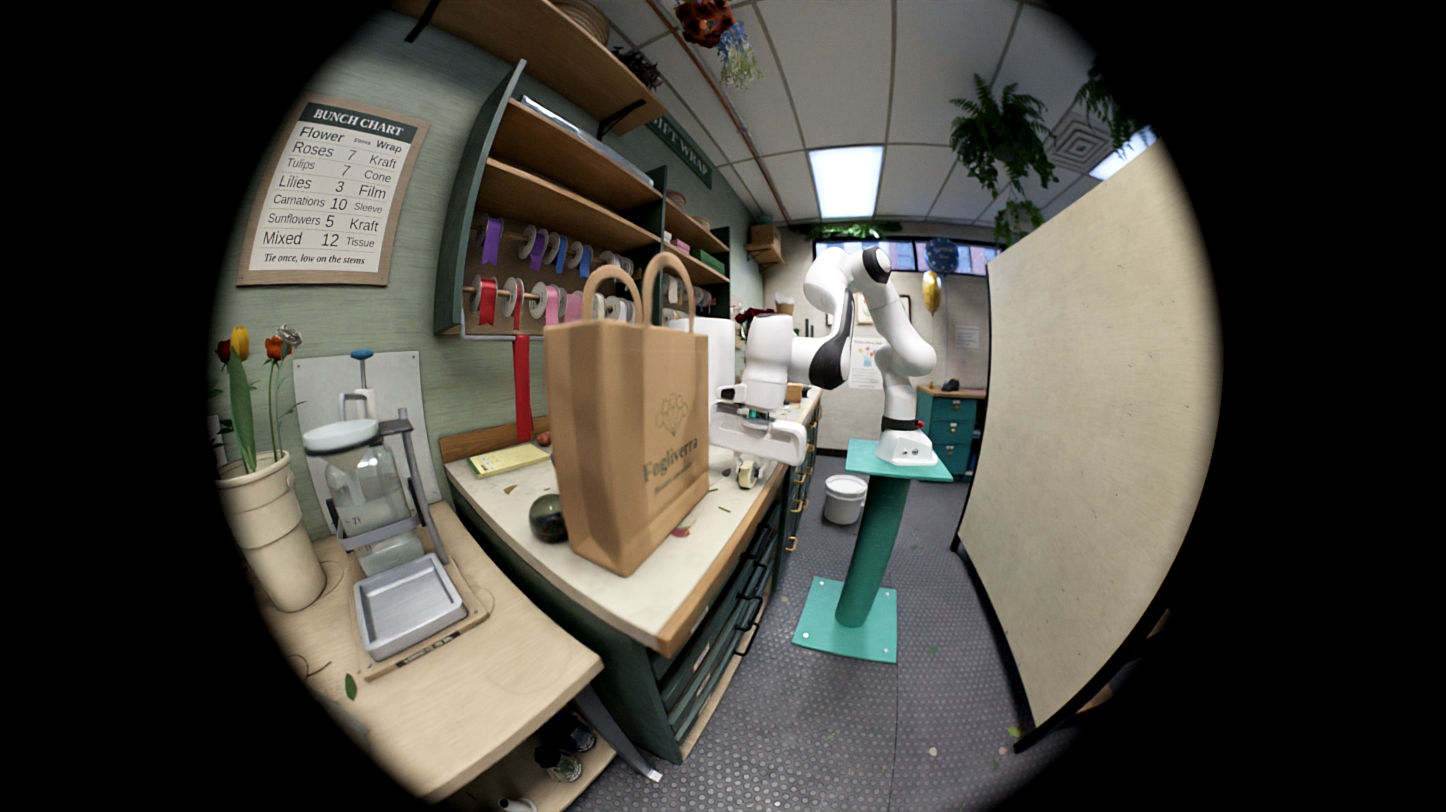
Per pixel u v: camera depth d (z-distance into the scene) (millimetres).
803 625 908
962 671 455
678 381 393
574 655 222
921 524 1516
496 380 667
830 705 516
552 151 571
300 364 170
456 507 511
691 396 435
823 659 724
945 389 2023
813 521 1769
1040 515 524
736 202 2305
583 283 925
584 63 502
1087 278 341
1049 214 1213
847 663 680
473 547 371
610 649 250
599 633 251
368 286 307
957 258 2042
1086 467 354
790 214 2664
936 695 412
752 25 607
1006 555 653
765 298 3173
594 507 280
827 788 216
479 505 378
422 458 454
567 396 274
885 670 600
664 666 272
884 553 792
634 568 289
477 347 605
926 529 1447
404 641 118
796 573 1270
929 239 2323
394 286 369
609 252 865
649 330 319
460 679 127
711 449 769
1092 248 290
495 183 437
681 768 325
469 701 107
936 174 1462
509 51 345
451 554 330
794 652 781
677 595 258
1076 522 341
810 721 469
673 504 387
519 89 478
